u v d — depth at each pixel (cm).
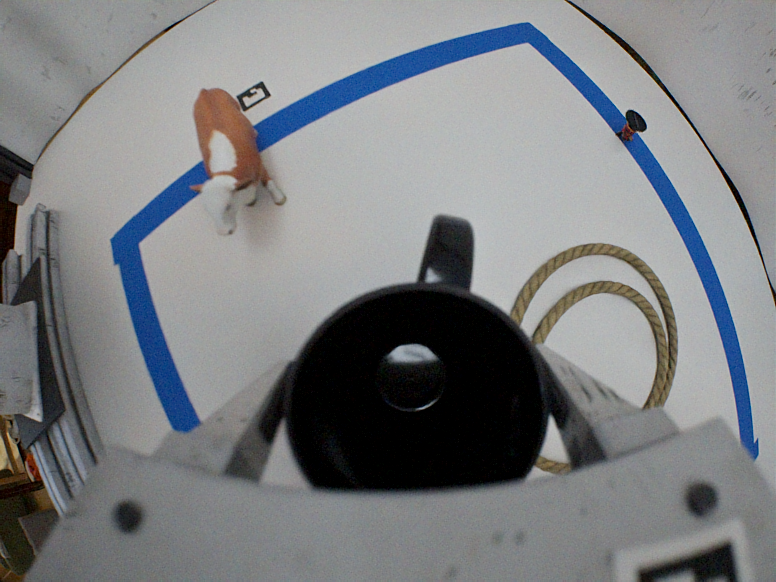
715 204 21.3
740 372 18.0
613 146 22.8
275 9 28.7
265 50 26.9
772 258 17.9
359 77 25.1
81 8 16.1
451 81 24.6
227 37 28.2
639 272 20.8
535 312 20.9
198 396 21.1
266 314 21.9
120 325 22.5
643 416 5.3
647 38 22.1
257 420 7.8
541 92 24.0
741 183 20.2
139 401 21.2
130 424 20.9
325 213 22.9
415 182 22.9
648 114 23.4
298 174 23.6
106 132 27.4
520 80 24.4
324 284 22.0
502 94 24.1
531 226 21.9
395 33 26.2
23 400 15.1
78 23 17.7
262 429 7.9
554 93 24.0
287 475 19.8
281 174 23.7
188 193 24.1
